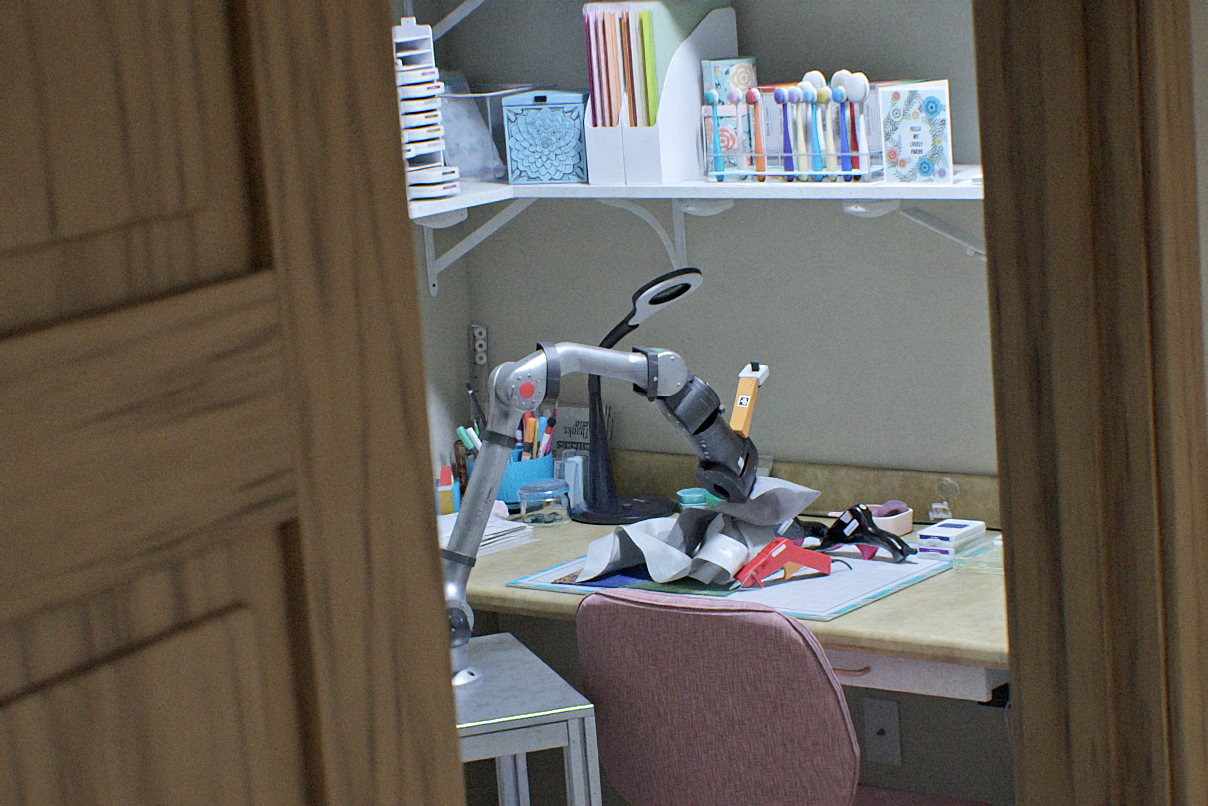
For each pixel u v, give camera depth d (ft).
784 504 15.146
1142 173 6.720
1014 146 6.893
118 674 3.978
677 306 17.004
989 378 15.823
